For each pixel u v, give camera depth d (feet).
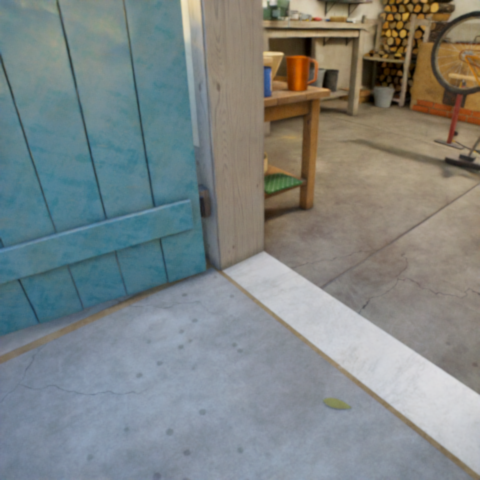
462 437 2.433
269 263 4.423
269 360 3.173
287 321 3.581
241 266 4.388
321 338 3.370
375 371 3.008
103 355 3.245
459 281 3.989
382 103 12.093
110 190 3.202
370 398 2.781
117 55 2.672
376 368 3.034
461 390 2.770
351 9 11.874
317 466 2.339
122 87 2.815
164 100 3.036
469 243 4.665
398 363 3.062
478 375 2.886
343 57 12.681
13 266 3.019
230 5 2.910
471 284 3.931
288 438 2.533
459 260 4.341
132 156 3.148
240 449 2.473
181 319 3.644
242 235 4.278
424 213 5.427
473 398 2.697
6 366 3.112
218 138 3.471
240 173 3.843
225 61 3.137
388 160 7.470
